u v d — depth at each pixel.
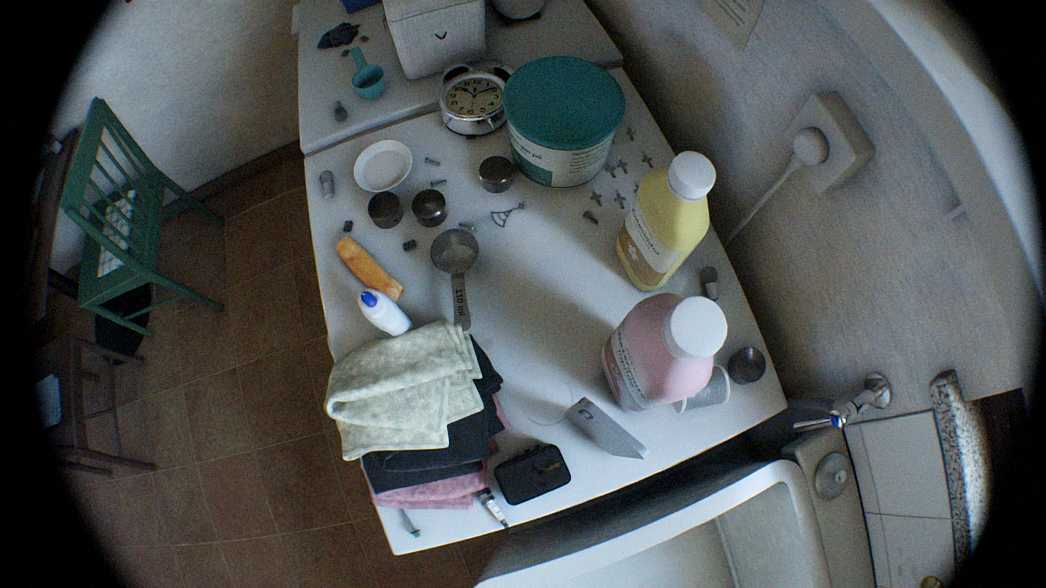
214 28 0.948
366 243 0.609
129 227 1.043
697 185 0.382
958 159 0.107
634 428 0.538
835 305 0.503
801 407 0.568
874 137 0.355
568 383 0.555
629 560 0.730
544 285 0.594
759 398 0.549
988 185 0.095
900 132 0.317
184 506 1.194
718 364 0.533
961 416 0.293
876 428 0.449
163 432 1.279
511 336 0.573
